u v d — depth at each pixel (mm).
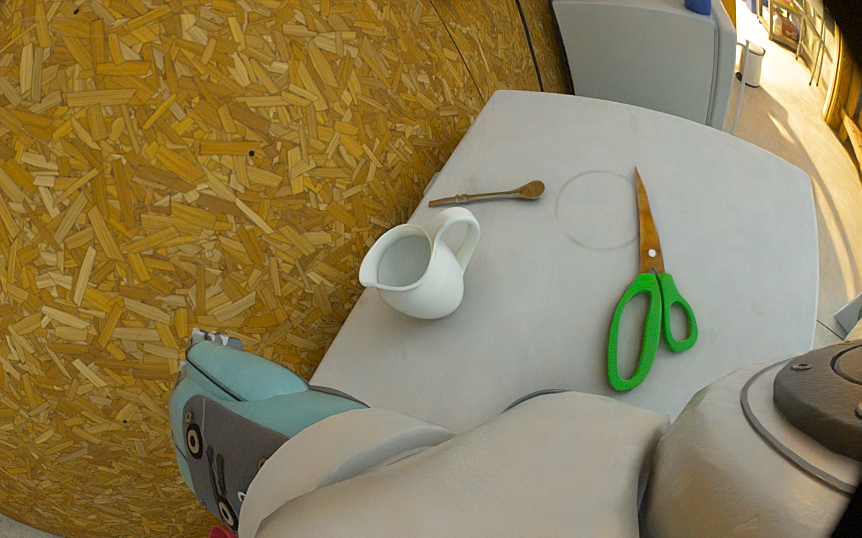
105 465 239
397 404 315
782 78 547
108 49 136
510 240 327
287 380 59
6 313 116
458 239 363
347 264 476
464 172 403
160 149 231
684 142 248
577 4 482
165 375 308
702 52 345
